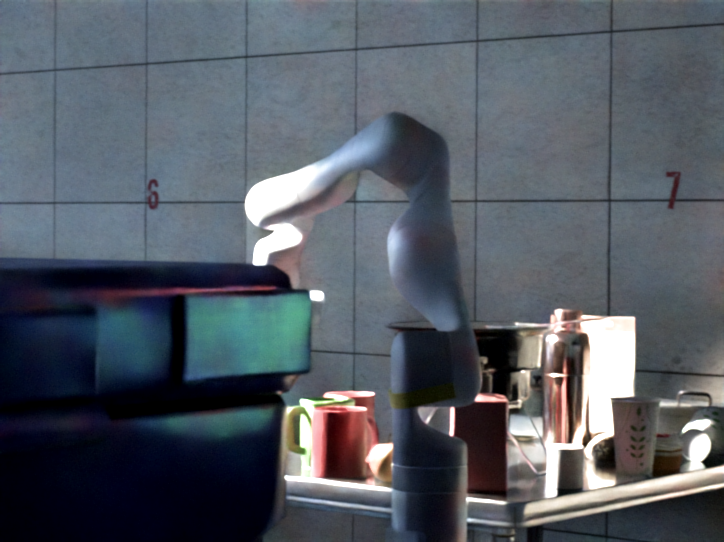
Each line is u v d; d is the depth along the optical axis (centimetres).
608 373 326.1
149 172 438.2
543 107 369.9
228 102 422.4
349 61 400.5
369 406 314.9
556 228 368.3
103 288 116.3
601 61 361.6
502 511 265.1
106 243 447.4
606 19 360.8
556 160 368.1
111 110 446.0
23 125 465.4
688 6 349.7
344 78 401.4
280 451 129.1
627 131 358.1
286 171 411.8
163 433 120.5
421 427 237.1
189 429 122.2
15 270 112.4
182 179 431.5
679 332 351.5
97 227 449.2
